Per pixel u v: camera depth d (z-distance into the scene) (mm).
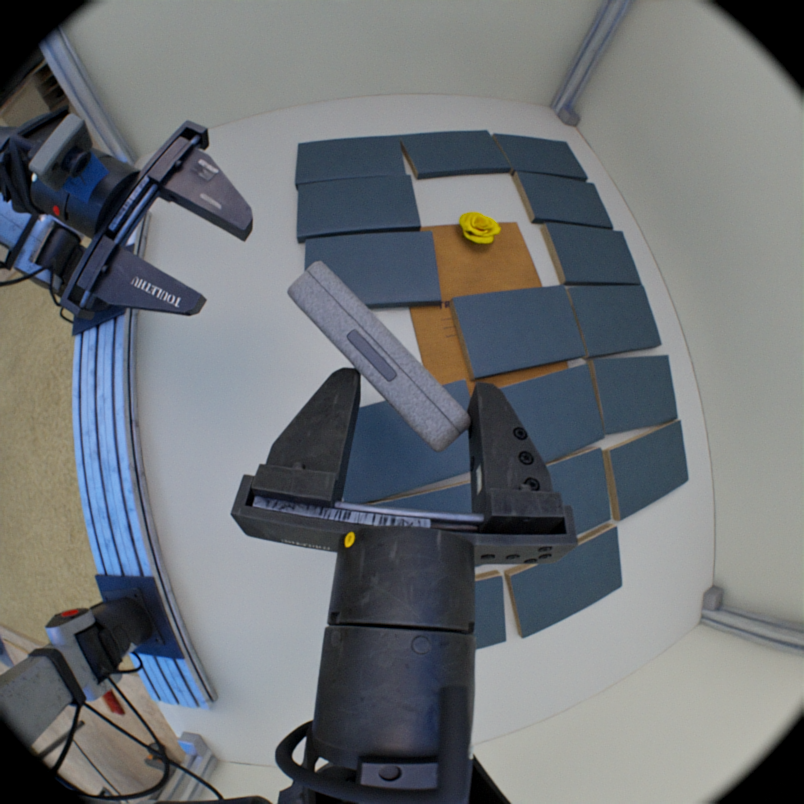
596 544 419
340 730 73
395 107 545
